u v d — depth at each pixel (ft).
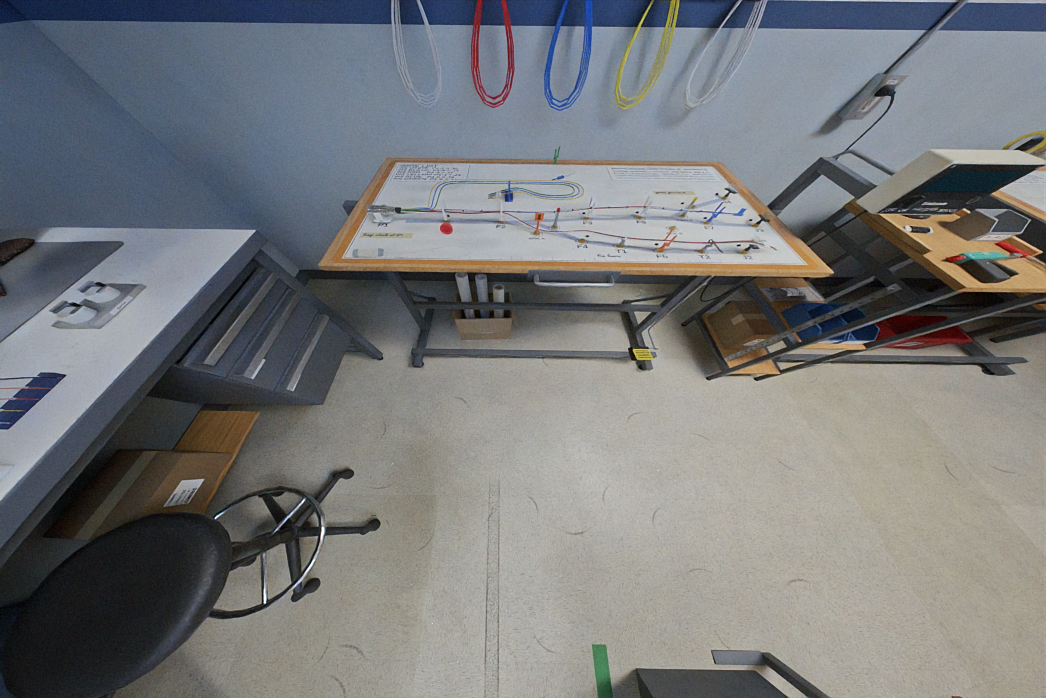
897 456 3.898
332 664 2.719
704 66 2.633
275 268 2.471
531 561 3.194
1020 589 3.077
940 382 4.590
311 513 3.153
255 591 3.027
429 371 4.652
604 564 3.182
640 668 2.714
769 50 2.523
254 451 3.882
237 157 3.518
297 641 2.809
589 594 3.031
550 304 4.119
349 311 5.428
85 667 1.464
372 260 1.963
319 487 3.624
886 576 3.135
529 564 3.178
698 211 2.185
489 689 2.632
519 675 2.685
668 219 2.299
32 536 2.500
